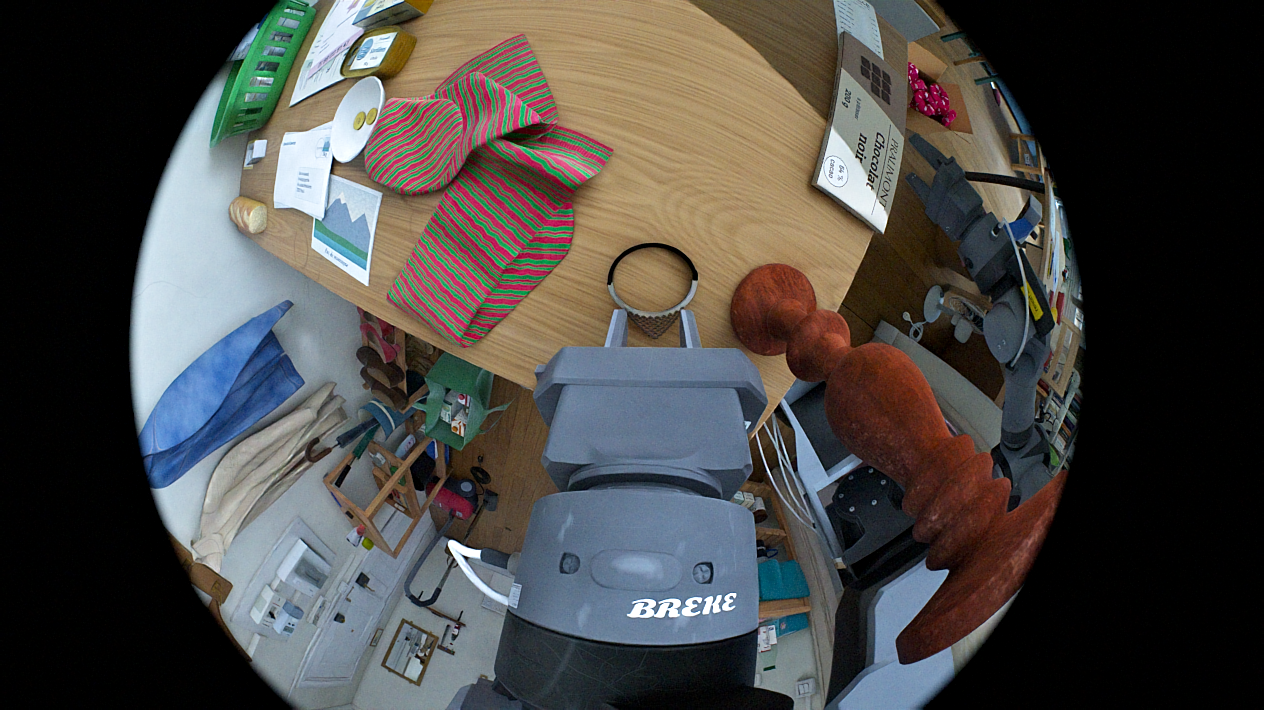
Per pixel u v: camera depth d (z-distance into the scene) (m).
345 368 0.857
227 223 0.182
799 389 0.406
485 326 0.237
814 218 0.166
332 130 0.142
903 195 0.673
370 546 0.929
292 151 0.157
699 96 0.142
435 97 0.150
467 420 1.186
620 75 0.142
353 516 0.768
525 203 0.188
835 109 0.115
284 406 0.538
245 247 0.271
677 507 0.067
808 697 0.276
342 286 0.244
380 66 0.112
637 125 0.159
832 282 0.183
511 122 0.142
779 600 0.678
